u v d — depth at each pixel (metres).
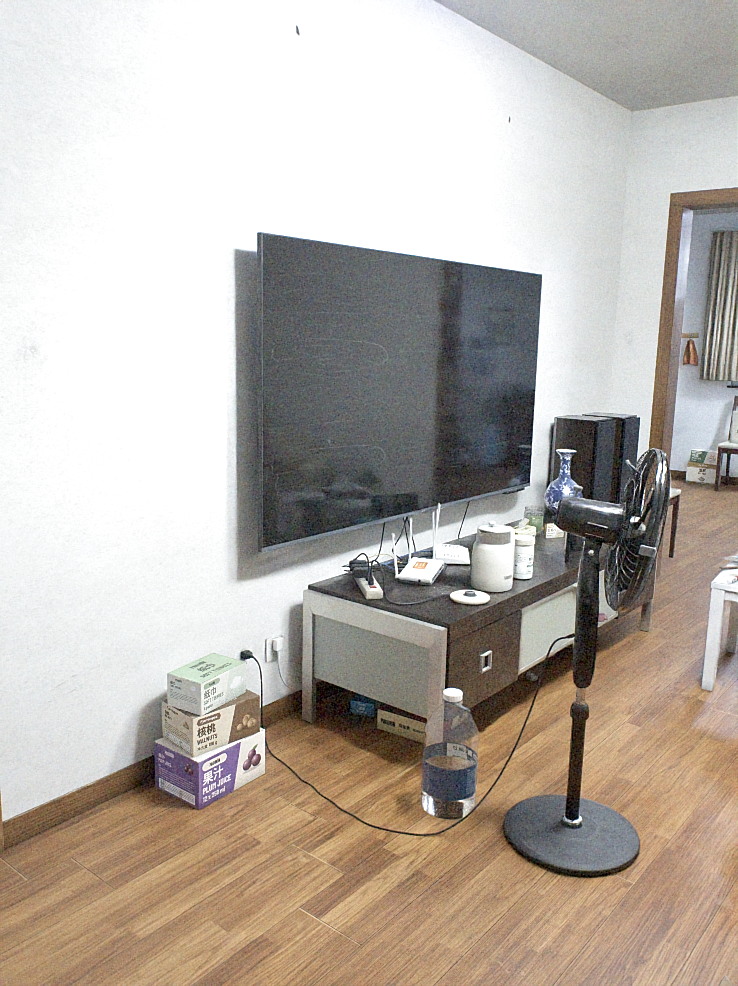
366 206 2.996
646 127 4.534
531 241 3.929
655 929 1.977
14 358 2.065
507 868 2.192
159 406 2.420
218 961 1.844
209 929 1.942
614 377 4.831
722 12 3.178
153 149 2.289
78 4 2.069
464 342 3.426
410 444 3.231
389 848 2.266
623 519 2.103
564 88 3.973
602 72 3.919
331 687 3.204
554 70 3.879
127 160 2.232
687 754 2.824
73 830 2.313
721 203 4.343
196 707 2.426
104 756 2.437
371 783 2.593
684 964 1.868
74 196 2.129
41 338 2.112
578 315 4.409
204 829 2.332
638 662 3.626
